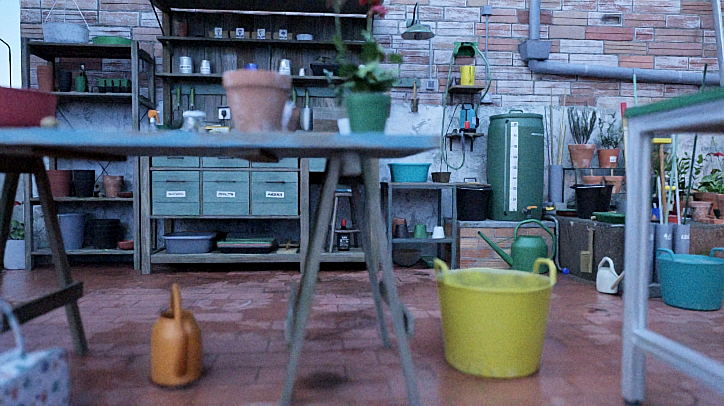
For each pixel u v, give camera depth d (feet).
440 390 5.188
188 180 11.350
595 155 13.982
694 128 4.747
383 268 4.684
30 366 4.138
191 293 9.505
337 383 5.335
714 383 3.776
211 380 5.411
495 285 6.510
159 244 13.157
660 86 14.053
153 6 11.753
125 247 12.037
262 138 4.330
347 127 6.003
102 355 6.150
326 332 7.136
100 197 11.860
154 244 12.969
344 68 4.820
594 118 12.865
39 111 5.314
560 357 6.181
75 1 12.768
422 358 6.117
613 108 13.973
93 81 12.888
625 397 4.889
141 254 12.027
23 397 4.011
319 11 13.001
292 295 5.557
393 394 5.084
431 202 13.679
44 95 5.353
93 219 12.482
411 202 13.630
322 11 12.997
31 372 4.119
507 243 12.344
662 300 9.186
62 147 4.677
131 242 12.057
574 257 11.587
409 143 4.431
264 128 4.843
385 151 4.992
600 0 13.829
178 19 12.846
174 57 12.877
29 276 11.045
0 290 9.659
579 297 9.388
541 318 5.505
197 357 5.418
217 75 12.410
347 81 4.915
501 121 12.544
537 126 12.405
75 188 12.043
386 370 5.706
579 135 13.117
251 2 12.239
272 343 6.642
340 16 13.303
